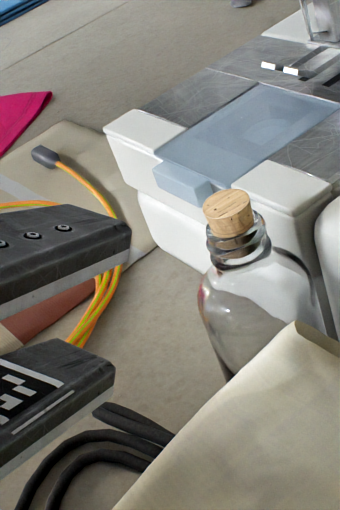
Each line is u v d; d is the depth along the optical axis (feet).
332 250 0.799
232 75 1.142
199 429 0.818
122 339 1.160
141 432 0.919
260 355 0.772
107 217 0.552
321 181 0.846
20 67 2.316
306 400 0.774
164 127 1.074
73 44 2.333
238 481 0.802
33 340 1.227
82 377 0.551
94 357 0.585
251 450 0.802
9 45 2.529
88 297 1.273
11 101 2.026
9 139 1.883
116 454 0.962
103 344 1.165
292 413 0.784
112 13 2.458
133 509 0.820
